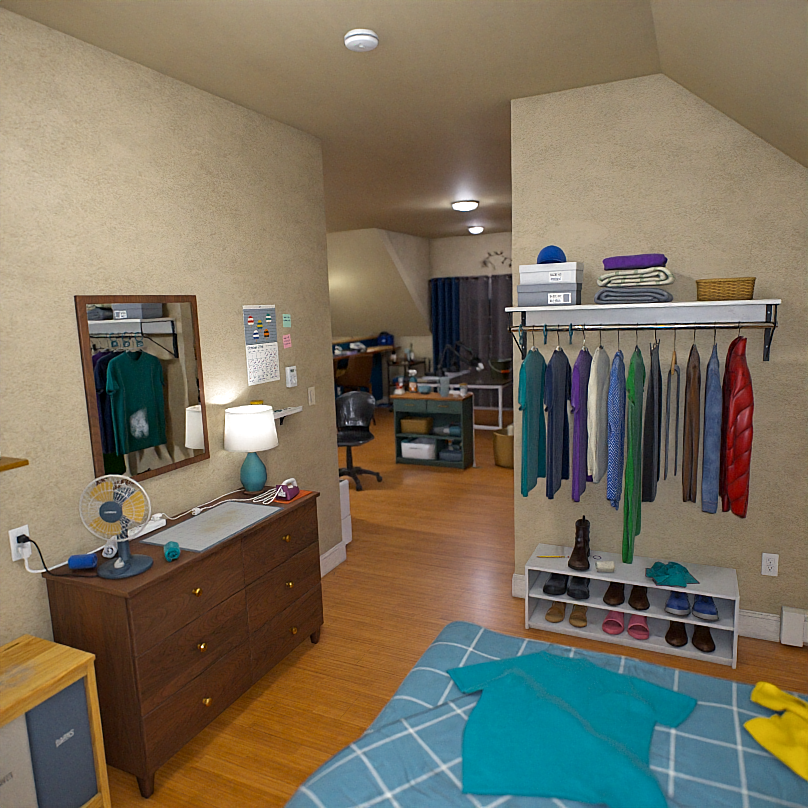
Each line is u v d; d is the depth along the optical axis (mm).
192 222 2946
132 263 2642
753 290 2757
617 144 3104
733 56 2184
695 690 1853
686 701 1791
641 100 3029
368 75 2866
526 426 3007
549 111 3217
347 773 1531
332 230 8616
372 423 9319
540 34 2490
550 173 3262
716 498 2677
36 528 2293
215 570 2505
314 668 3045
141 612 2172
